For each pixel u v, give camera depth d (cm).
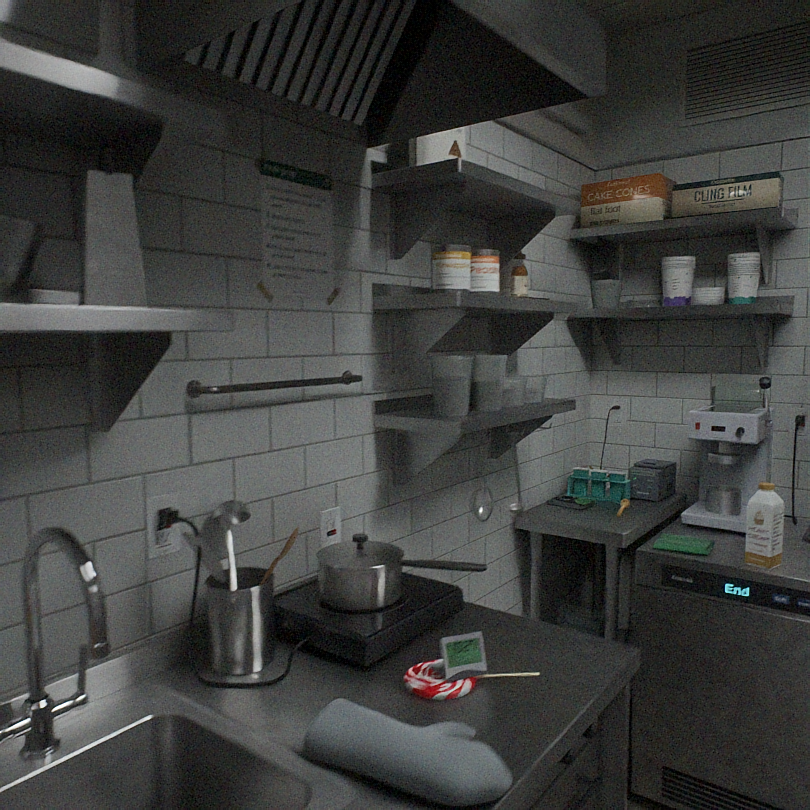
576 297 271.2
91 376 114.9
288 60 137.8
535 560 237.3
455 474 207.5
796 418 238.9
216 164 132.6
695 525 236.1
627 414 279.4
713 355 257.5
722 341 255.1
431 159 166.3
